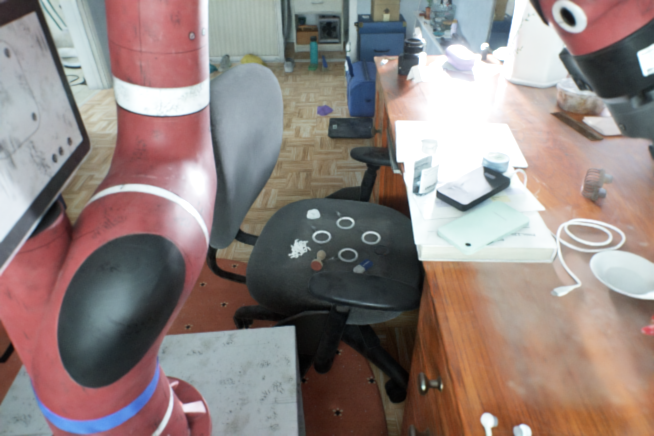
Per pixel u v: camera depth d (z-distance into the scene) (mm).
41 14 398
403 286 910
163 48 446
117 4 428
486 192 777
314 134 2810
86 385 398
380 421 1252
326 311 1011
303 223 1318
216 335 765
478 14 2641
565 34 396
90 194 2281
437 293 649
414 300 881
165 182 460
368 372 1383
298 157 2563
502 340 577
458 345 572
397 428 1240
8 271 364
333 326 972
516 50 1328
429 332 716
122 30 437
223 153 899
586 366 542
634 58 375
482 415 494
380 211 1366
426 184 783
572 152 995
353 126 2841
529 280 666
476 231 700
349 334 1345
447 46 2864
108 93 3509
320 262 1134
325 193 2243
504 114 1176
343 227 1290
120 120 502
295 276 1131
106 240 391
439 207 771
